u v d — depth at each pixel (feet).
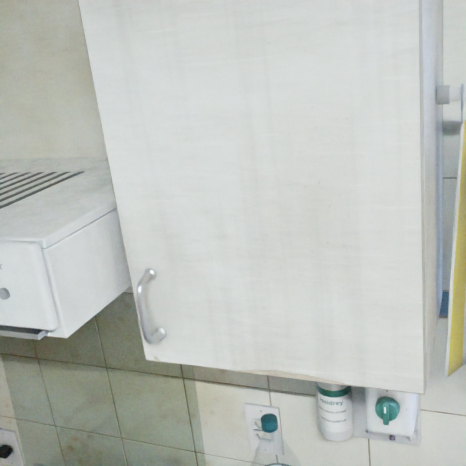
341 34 2.095
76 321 2.583
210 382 4.209
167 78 2.402
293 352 2.641
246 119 2.338
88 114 3.812
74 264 2.561
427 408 3.636
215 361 2.823
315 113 2.228
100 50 2.470
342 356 2.554
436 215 2.769
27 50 3.813
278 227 2.452
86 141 3.890
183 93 2.399
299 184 2.351
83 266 2.618
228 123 2.372
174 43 2.338
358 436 3.868
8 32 3.818
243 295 2.633
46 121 3.953
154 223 2.674
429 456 3.750
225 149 2.417
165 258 2.720
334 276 2.435
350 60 2.115
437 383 3.552
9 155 4.173
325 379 2.626
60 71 3.776
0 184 3.416
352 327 2.487
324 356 2.588
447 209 3.171
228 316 2.703
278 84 2.242
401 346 2.434
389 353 2.466
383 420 3.228
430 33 2.284
